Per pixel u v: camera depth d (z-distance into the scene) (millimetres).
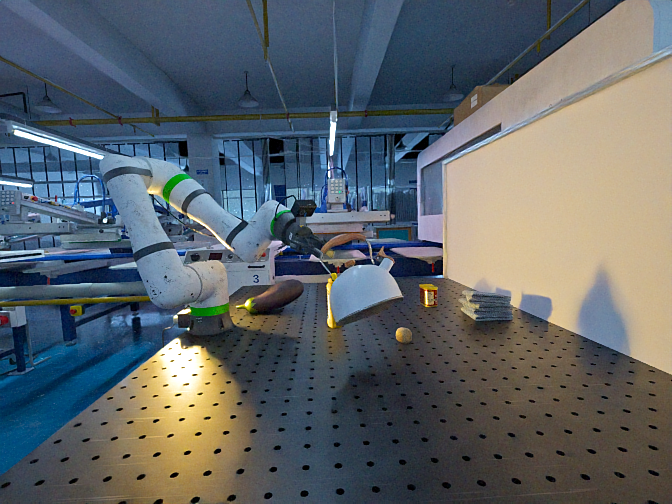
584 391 728
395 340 1081
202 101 8121
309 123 8817
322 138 9046
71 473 536
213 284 1187
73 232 2550
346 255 2918
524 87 1776
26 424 2068
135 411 713
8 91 7158
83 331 3963
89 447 599
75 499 484
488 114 2170
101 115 8688
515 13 5055
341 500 465
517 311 1360
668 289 788
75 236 3256
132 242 1055
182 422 666
